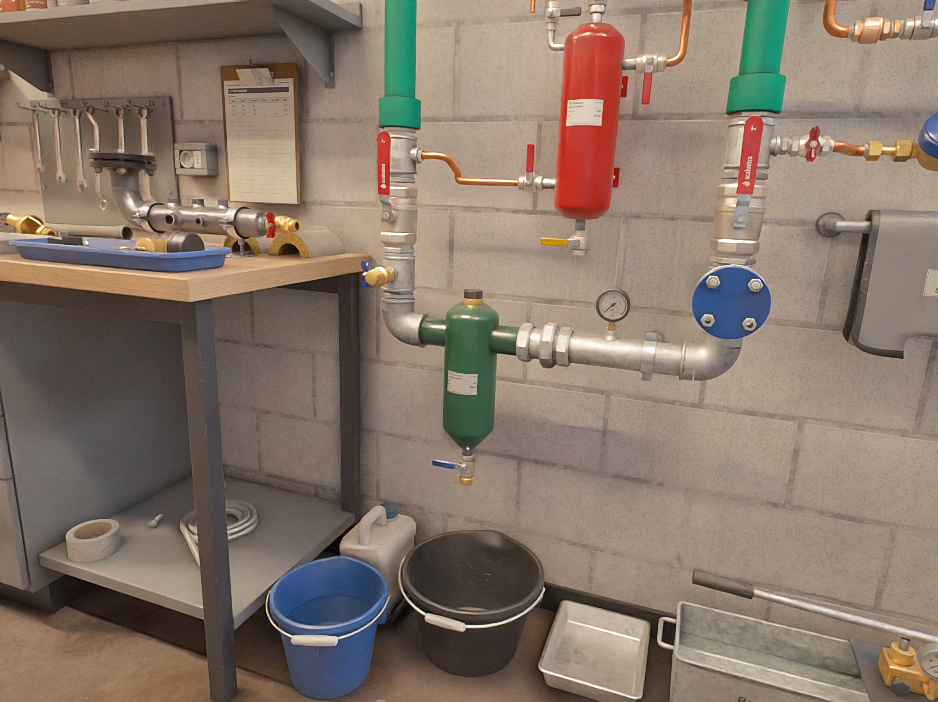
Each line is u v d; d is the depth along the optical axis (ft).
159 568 4.529
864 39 3.280
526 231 4.535
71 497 4.859
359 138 4.847
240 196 5.236
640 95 4.069
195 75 5.258
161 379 5.566
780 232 3.952
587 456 4.745
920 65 3.520
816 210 3.855
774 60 3.200
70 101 5.759
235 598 4.225
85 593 5.119
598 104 3.679
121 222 5.858
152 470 5.590
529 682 4.350
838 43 3.633
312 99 4.918
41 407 4.543
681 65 3.947
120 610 4.941
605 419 4.631
